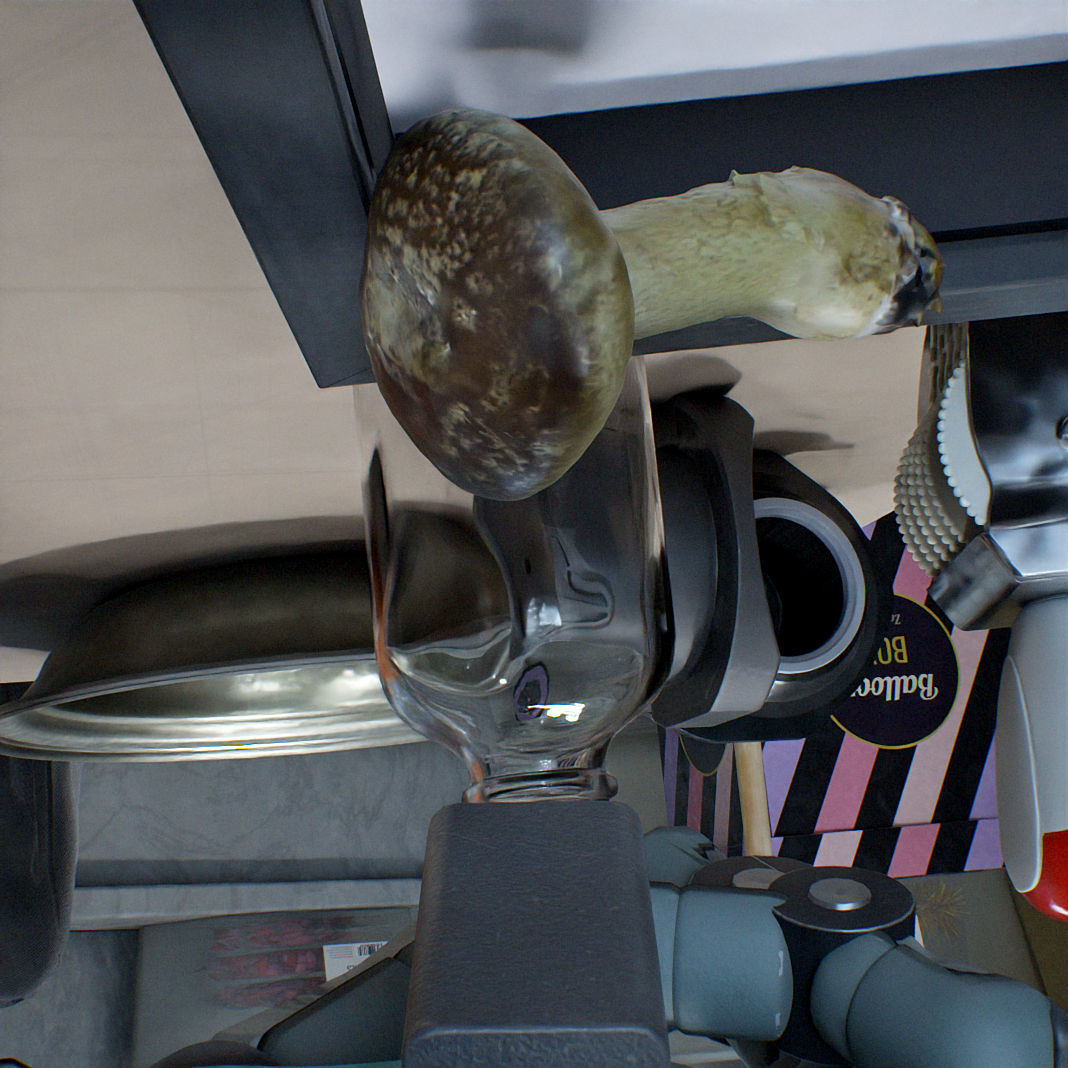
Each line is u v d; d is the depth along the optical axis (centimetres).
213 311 31.5
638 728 258.6
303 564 49.5
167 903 190.2
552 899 12.3
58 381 34.3
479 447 18.1
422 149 17.4
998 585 28.2
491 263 16.8
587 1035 10.8
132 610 49.5
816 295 19.5
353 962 218.0
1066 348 28.0
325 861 218.2
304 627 47.6
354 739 62.9
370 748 230.4
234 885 200.0
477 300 16.9
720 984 18.1
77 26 21.9
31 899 119.1
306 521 46.5
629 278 18.3
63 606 53.6
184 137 25.0
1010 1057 16.5
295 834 214.2
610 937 11.8
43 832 121.0
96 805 187.0
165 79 23.4
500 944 11.7
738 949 18.1
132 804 191.5
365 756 229.1
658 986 11.4
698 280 18.7
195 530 46.3
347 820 223.4
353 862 223.0
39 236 27.7
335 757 223.7
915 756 206.0
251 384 35.5
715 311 19.2
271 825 210.7
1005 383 27.9
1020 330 28.0
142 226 27.8
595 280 16.8
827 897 18.4
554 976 11.4
